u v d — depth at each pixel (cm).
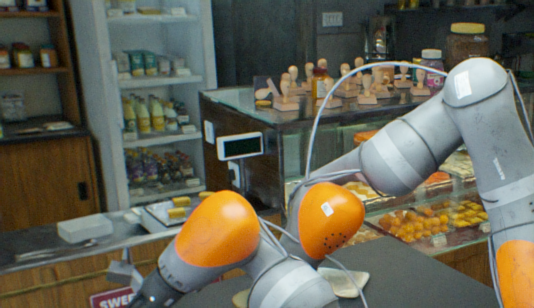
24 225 393.5
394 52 511.5
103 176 413.6
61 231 259.8
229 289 228.8
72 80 400.7
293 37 528.0
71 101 407.7
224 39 615.3
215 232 132.6
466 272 330.5
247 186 276.8
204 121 296.1
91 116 407.2
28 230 266.7
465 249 325.5
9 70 384.9
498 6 587.1
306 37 521.9
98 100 391.0
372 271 243.7
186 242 134.6
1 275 208.6
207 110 291.5
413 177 143.7
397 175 142.5
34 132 389.0
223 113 280.3
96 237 262.4
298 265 130.6
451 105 138.1
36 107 419.8
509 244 139.8
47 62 394.4
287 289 126.6
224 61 620.9
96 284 225.8
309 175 152.5
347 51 537.2
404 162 141.7
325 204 143.8
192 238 134.0
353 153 148.2
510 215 140.1
